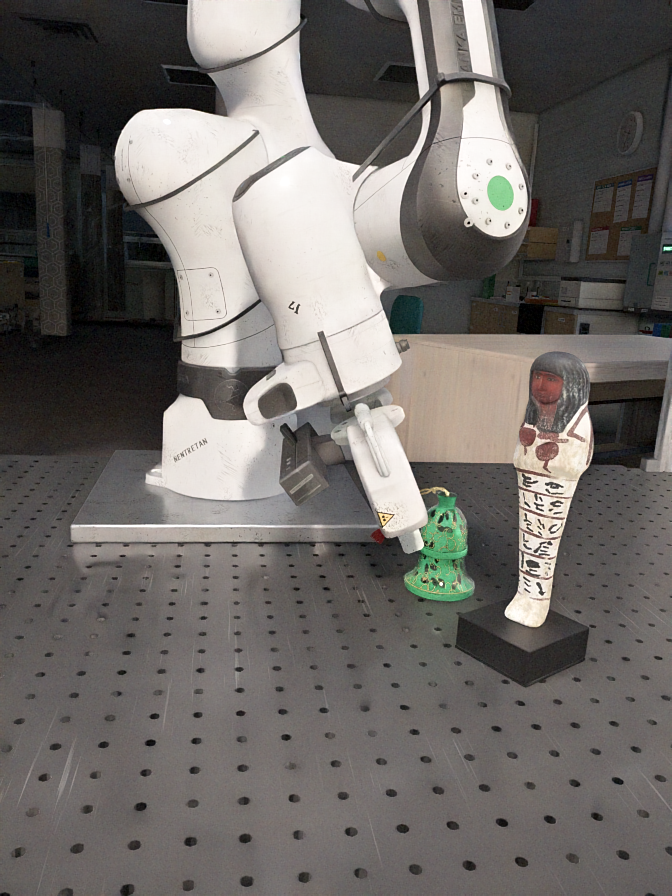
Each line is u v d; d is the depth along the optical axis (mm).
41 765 387
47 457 994
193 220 706
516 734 436
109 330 11559
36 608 560
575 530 806
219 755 403
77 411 5308
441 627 565
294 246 526
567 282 5599
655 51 5182
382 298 7504
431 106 501
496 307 6932
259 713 443
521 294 7587
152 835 344
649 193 5297
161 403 5786
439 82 488
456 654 526
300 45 5496
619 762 416
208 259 730
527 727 444
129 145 677
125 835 343
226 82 743
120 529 694
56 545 684
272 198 520
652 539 791
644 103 5411
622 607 618
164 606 574
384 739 425
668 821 372
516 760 413
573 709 465
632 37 4920
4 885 312
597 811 376
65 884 315
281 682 478
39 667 480
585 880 332
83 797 366
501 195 494
